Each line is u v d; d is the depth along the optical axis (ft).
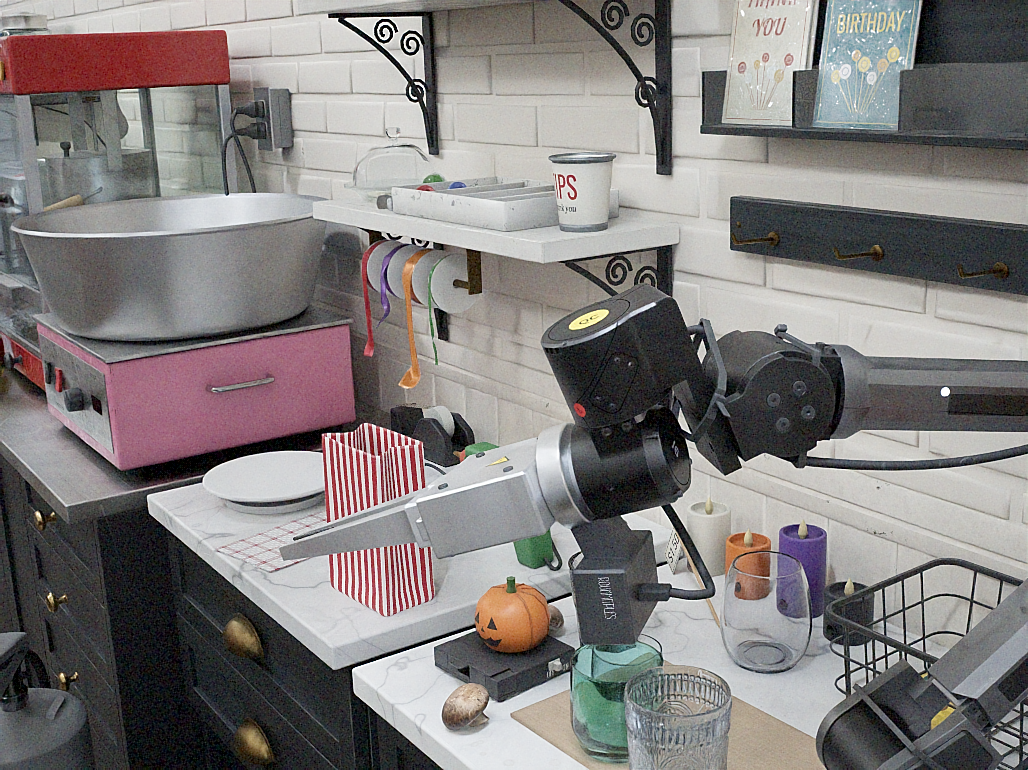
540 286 5.655
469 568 4.831
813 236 4.158
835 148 4.102
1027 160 3.529
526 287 5.751
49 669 7.541
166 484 6.045
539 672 3.898
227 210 7.463
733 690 3.838
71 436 6.876
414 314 6.700
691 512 4.653
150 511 5.782
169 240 5.920
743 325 4.607
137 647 6.120
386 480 4.337
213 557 5.123
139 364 6.020
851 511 4.305
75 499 5.861
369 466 4.320
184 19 8.728
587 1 5.031
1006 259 3.562
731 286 4.649
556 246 4.472
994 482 3.828
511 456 2.428
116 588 6.000
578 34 5.120
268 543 5.124
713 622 4.299
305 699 4.784
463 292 5.479
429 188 5.310
